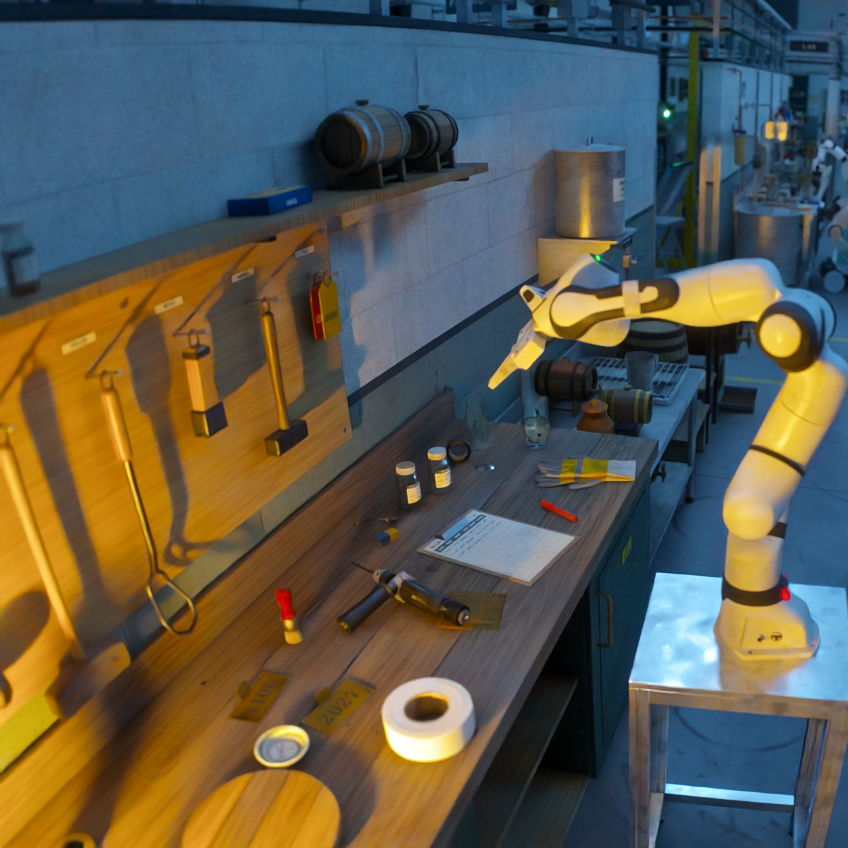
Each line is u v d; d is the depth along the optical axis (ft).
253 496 5.517
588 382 10.528
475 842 4.599
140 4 3.801
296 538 6.048
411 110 6.971
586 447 7.993
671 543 11.966
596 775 7.501
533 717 6.497
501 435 8.221
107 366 4.060
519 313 10.255
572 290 4.875
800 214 22.236
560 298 4.886
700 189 20.356
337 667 4.999
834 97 40.763
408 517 6.727
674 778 7.949
